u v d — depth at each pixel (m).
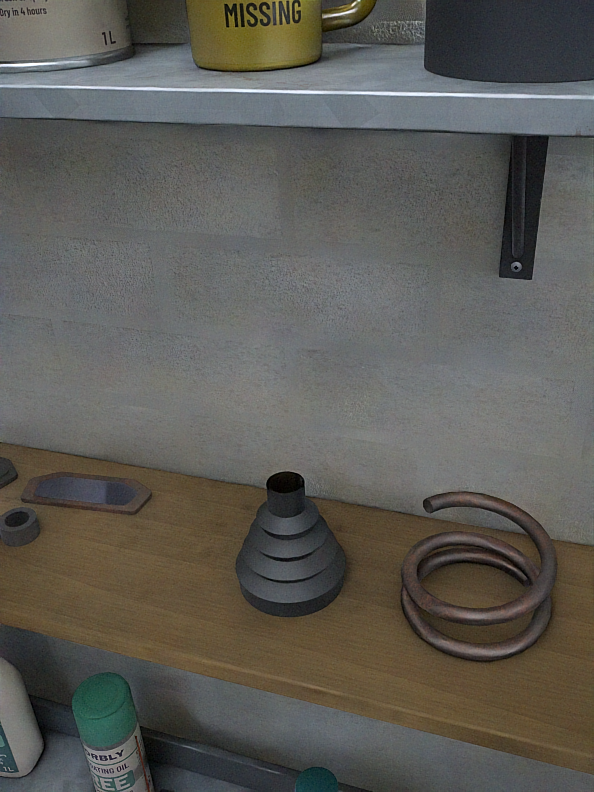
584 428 0.630
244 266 0.652
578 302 0.578
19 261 0.725
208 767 0.981
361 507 0.735
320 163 0.587
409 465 0.701
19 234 0.710
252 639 0.604
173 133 0.614
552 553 0.584
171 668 0.973
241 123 0.411
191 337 0.707
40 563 0.687
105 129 0.631
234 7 0.426
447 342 0.629
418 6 0.514
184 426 0.765
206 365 0.717
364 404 0.683
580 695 0.550
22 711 0.972
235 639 0.605
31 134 0.654
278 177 0.605
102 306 0.721
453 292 0.606
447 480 0.697
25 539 0.706
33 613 0.636
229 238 0.645
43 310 0.747
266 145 0.594
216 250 0.654
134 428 0.786
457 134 0.547
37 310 0.750
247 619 0.622
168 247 0.667
